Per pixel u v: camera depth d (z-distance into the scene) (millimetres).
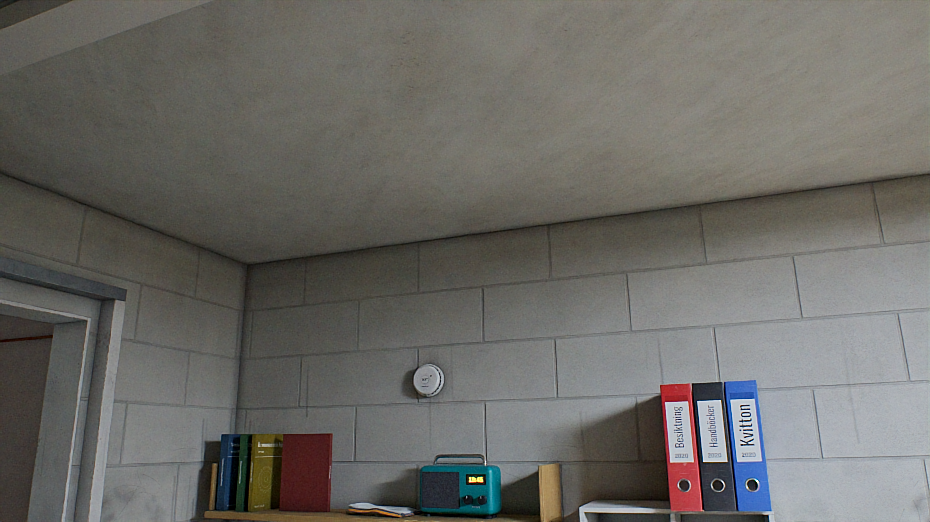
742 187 1917
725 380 1892
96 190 1874
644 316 2027
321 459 2183
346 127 1526
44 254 1833
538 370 2110
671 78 1332
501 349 2175
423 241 2392
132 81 1312
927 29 1163
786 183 1888
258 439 2216
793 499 1749
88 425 1888
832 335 1815
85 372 1916
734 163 1748
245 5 1090
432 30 1169
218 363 2456
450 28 1164
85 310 1941
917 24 1149
